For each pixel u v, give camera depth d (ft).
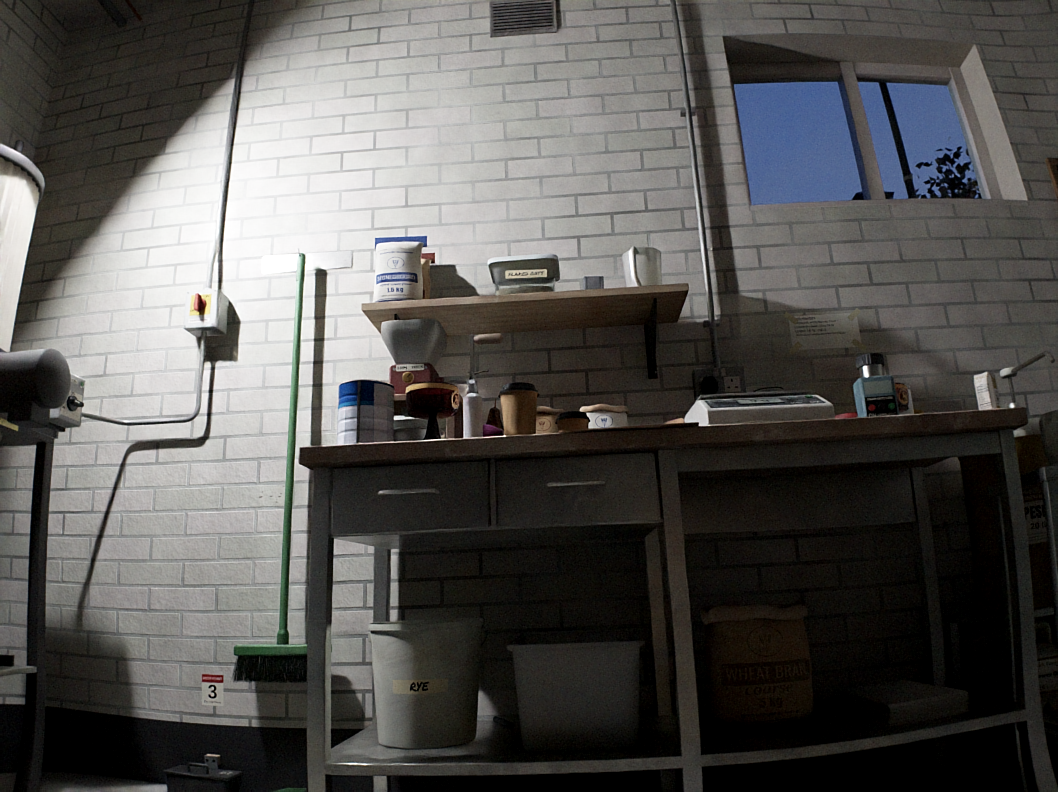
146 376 7.521
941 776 5.540
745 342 7.203
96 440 7.374
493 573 6.776
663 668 6.240
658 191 7.695
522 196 7.782
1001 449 4.962
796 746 4.565
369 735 5.717
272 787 6.385
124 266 7.887
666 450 5.113
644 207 7.657
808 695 5.204
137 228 8.004
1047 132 7.634
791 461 5.054
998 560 5.647
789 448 5.078
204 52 8.617
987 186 8.023
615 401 7.130
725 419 5.182
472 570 6.796
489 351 7.350
